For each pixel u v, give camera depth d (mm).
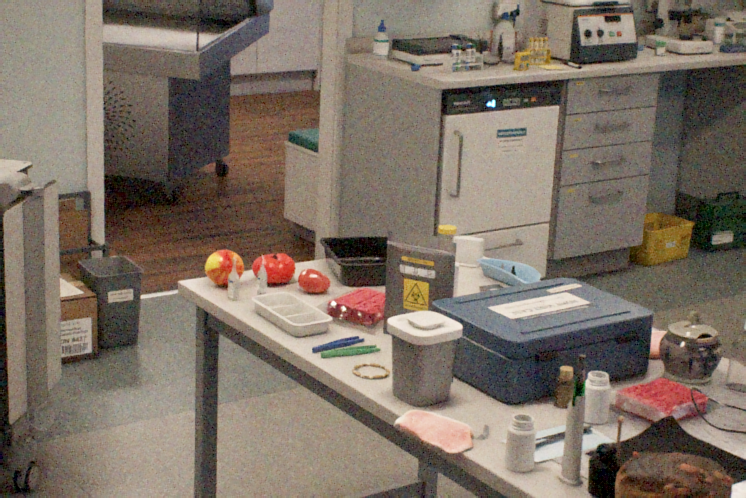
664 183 7043
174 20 7320
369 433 4430
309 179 6275
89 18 5116
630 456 2417
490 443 2450
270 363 2991
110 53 6727
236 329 3015
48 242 3831
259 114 9040
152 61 6669
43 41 5054
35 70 5065
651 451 2440
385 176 5651
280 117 8980
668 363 2760
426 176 5427
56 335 3949
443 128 5371
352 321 3004
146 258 6047
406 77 5452
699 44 6155
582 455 2415
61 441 4275
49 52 5077
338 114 5830
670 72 6865
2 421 3898
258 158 7888
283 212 6842
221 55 6816
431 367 2570
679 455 2207
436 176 5402
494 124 5485
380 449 4322
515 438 2331
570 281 2932
